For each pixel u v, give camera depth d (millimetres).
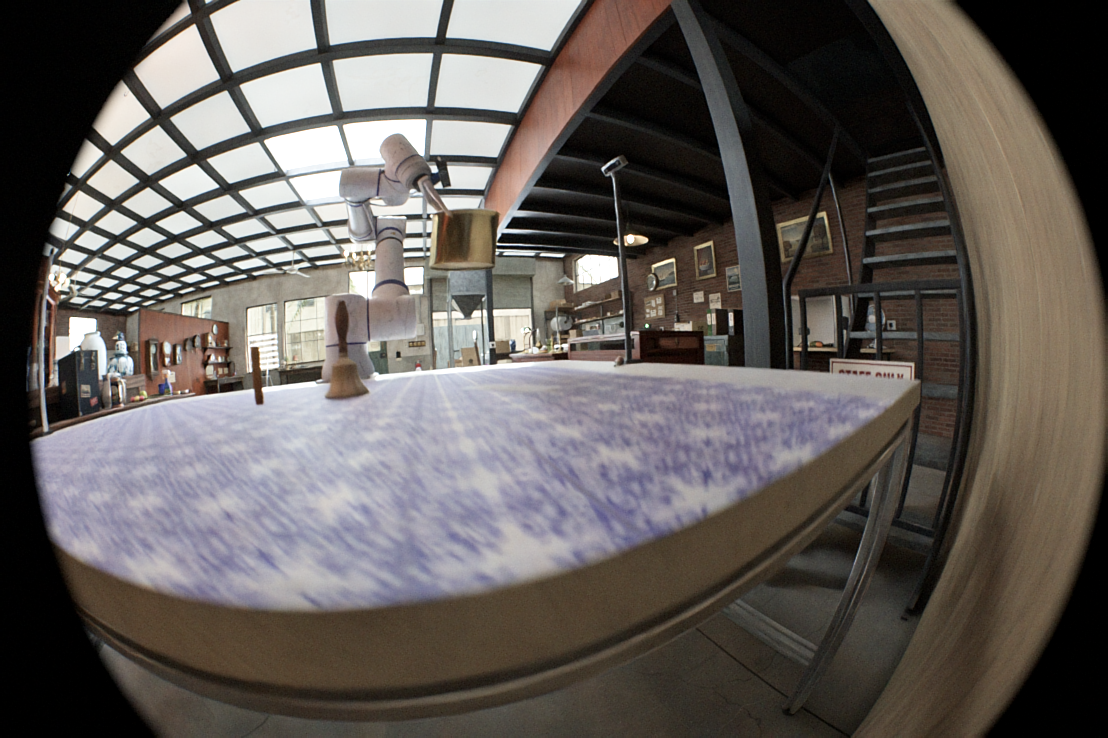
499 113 2675
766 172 2507
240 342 5668
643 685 594
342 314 463
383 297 1035
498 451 168
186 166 1262
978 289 481
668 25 926
